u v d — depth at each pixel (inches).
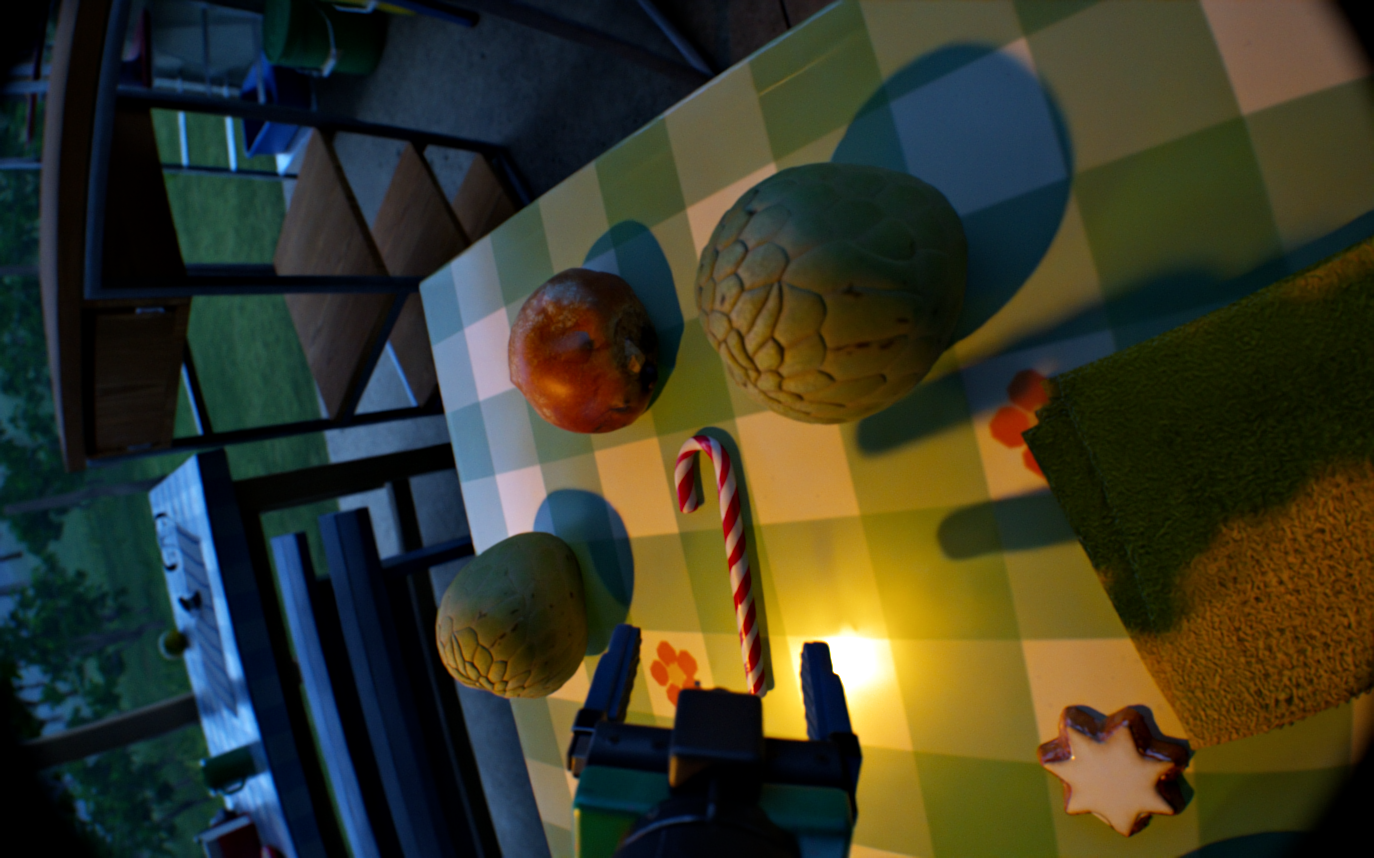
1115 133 9.04
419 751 58.19
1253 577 7.89
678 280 14.74
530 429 18.99
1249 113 7.89
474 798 74.50
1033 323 10.14
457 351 21.07
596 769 7.23
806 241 8.74
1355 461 7.01
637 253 15.45
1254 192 8.00
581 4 56.92
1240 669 7.93
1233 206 8.20
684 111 14.08
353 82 87.34
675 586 15.91
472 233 67.16
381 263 47.99
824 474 12.89
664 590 16.18
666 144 14.51
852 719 13.10
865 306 8.60
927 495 11.59
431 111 74.62
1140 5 8.54
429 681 65.07
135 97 41.48
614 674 9.37
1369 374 6.82
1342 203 7.31
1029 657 10.70
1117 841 9.92
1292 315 7.26
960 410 11.05
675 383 15.15
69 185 27.20
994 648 11.08
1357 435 6.97
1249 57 7.76
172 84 89.13
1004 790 11.16
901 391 9.63
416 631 65.20
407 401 85.75
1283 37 7.42
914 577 11.92
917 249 8.86
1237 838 8.66
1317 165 7.44
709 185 13.88
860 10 11.29
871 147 11.51
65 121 24.75
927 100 10.76
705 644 15.49
